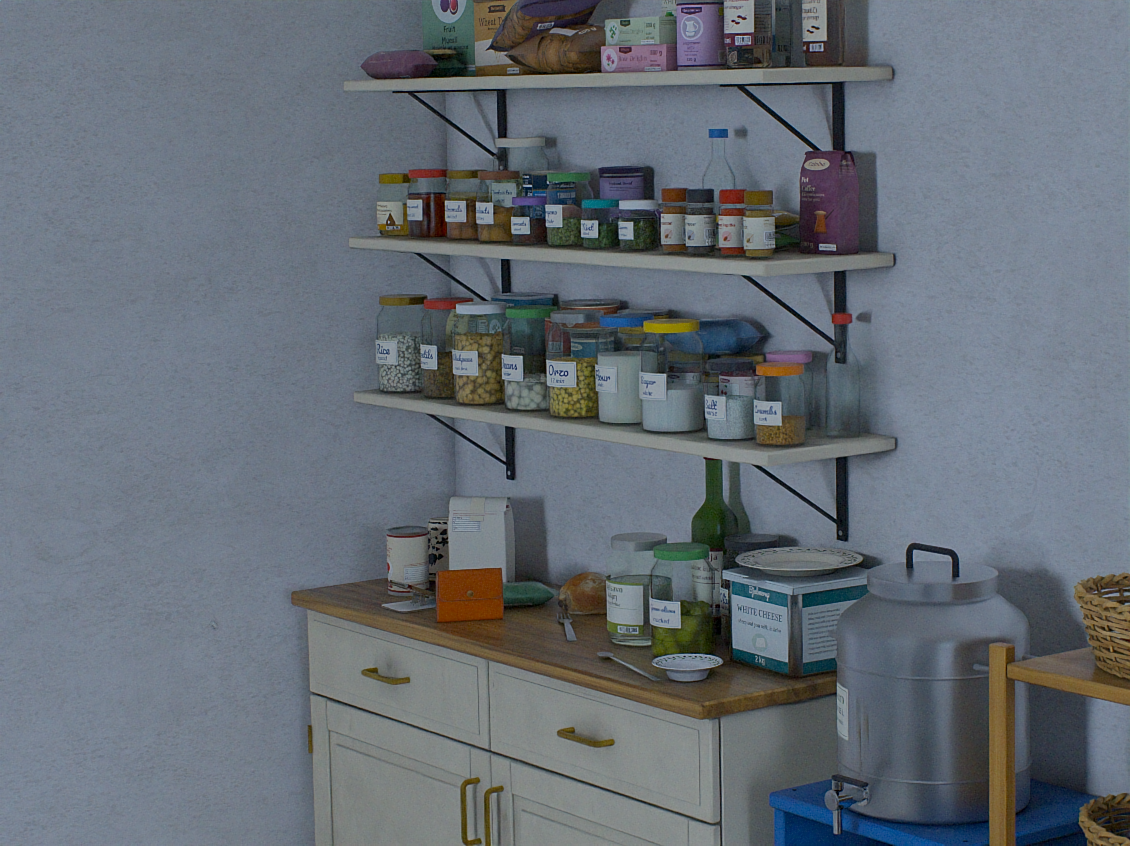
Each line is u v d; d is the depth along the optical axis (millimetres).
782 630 3922
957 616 3553
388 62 4556
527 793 4192
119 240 4501
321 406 4759
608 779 4013
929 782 3550
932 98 3842
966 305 3825
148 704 4609
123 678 4576
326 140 4718
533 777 4175
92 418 4500
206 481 4637
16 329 4406
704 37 3892
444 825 4403
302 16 4668
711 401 3948
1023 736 3608
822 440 3937
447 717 4357
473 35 4590
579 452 4620
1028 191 3706
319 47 4694
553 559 4712
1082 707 3712
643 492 4482
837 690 3665
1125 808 3489
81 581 4514
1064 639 3728
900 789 3566
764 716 3858
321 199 4723
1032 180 3698
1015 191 3726
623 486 4526
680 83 3900
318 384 4752
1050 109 3659
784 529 4195
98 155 4465
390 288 4822
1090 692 3274
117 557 4550
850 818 3619
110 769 4577
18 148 4380
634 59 4006
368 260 4790
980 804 3562
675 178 4337
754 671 3971
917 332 3911
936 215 3857
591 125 4507
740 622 4008
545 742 4136
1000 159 3744
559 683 4094
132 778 4603
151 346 4553
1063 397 3688
